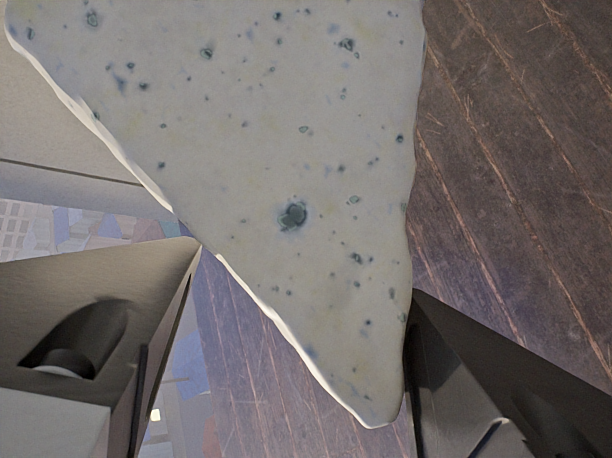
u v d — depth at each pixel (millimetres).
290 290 91
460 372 80
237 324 594
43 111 686
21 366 52
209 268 654
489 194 377
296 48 96
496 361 84
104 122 94
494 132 380
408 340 106
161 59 94
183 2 95
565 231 334
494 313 363
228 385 592
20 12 94
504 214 366
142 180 95
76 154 774
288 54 96
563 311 329
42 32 94
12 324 57
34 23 94
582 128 334
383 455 419
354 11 97
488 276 370
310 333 91
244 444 557
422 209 420
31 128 706
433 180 415
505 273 361
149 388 73
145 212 957
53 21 94
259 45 95
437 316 99
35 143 732
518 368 83
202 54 95
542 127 353
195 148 94
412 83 97
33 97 662
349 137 94
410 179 97
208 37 95
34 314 61
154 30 94
